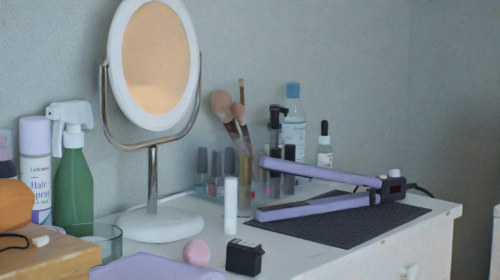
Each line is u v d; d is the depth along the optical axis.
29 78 1.600
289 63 2.115
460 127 2.412
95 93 1.713
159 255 1.534
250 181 1.783
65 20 1.643
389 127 2.450
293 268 1.508
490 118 2.360
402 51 2.455
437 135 2.453
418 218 1.766
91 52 1.695
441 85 2.431
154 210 1.661
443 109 2.435
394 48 2.425
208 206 1.806
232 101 1.990
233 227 1.654
